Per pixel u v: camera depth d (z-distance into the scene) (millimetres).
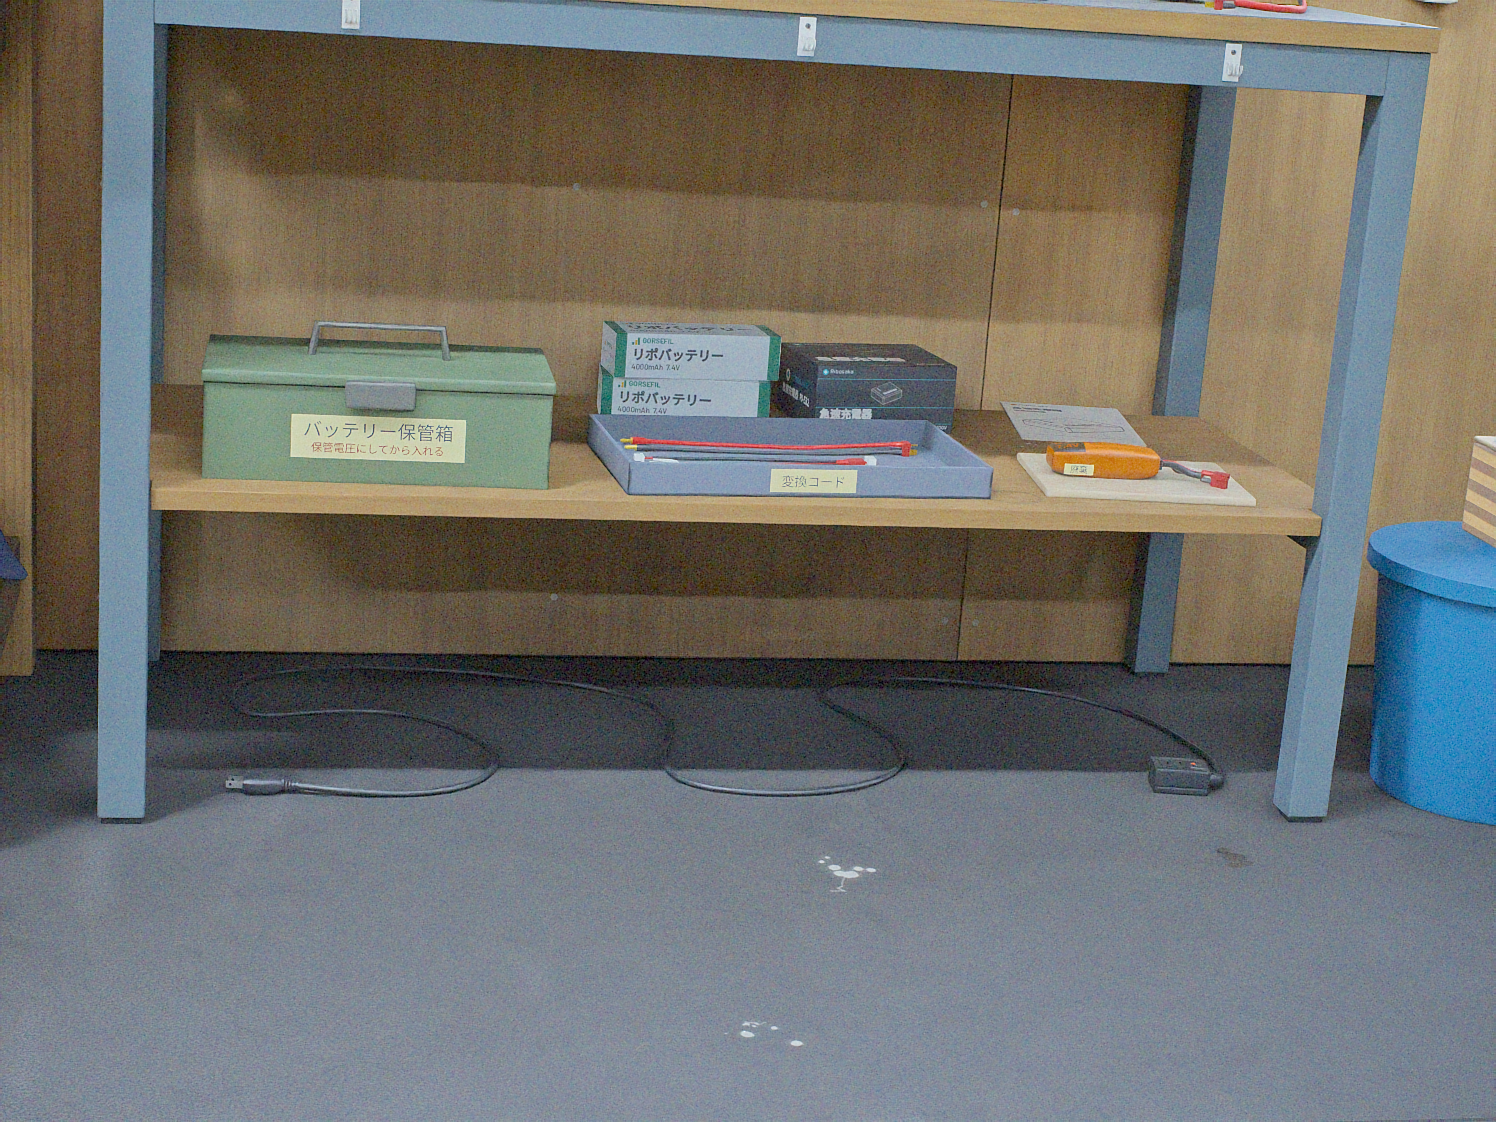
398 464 2272
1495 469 551
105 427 2170
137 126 2110
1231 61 2267
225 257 2640
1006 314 2813
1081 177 2788
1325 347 2894
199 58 2583
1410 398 2930
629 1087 1854
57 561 2691
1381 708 2580
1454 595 2455
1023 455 2541
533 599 2799
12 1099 1770
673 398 2601
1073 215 2798
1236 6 2325
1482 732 2491
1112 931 2195
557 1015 1959
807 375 2618
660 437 2498
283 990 1967
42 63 2556
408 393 2244
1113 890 2285
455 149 2655
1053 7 2222
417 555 2761
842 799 2458
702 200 2717
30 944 2014
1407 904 2303
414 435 2266
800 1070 1899
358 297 2676
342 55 2608
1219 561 2939
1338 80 2292
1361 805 2548
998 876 2297
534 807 2379
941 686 2823
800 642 2870
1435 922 2267
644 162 2695
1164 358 2831
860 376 2604
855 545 2852
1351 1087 1938
